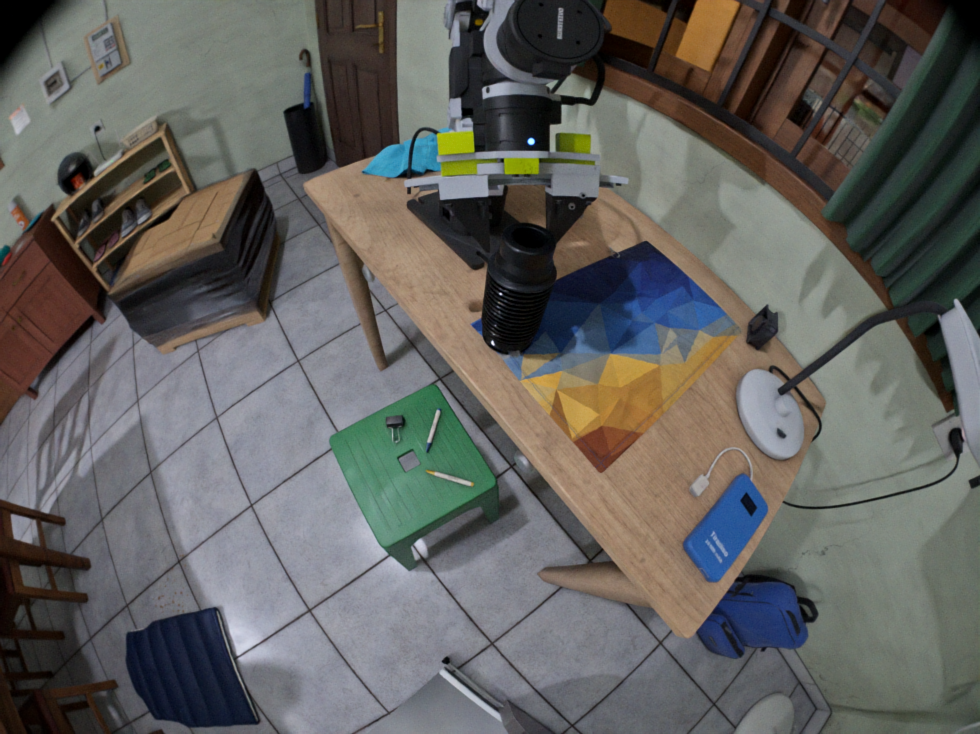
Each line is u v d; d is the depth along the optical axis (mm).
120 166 788
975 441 91
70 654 488
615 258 522
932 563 330
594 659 924
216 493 960
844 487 528
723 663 933
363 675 826
